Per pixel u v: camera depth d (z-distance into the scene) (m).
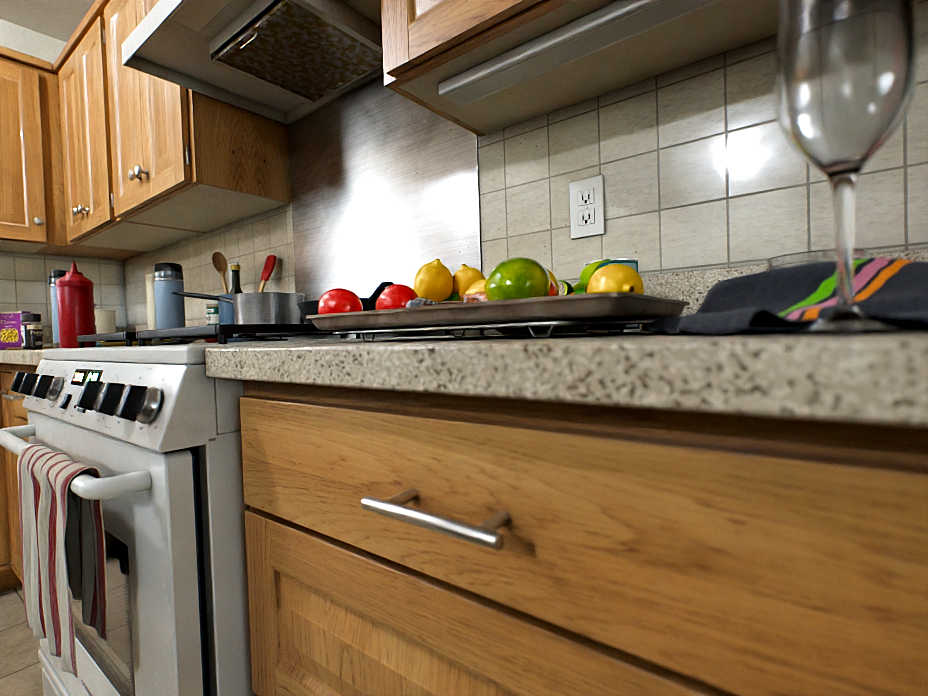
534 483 0.343
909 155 0.646
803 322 0.281
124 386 0.640
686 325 0.335
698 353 0.246
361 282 1.347
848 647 0.236
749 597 0.262
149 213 1.626
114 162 1.652
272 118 1.493
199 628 0.595
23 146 1.986
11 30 2.199
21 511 0.729
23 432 0.971
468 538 0.327
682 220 0.825
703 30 0.718
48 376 0.874
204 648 0.630
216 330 0.654
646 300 0.465
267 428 0.566
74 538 0.700
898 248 0.657
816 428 0.257
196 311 2.014
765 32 0.728
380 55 1.155
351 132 1.348
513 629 0.359
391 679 0.448
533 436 0.342
